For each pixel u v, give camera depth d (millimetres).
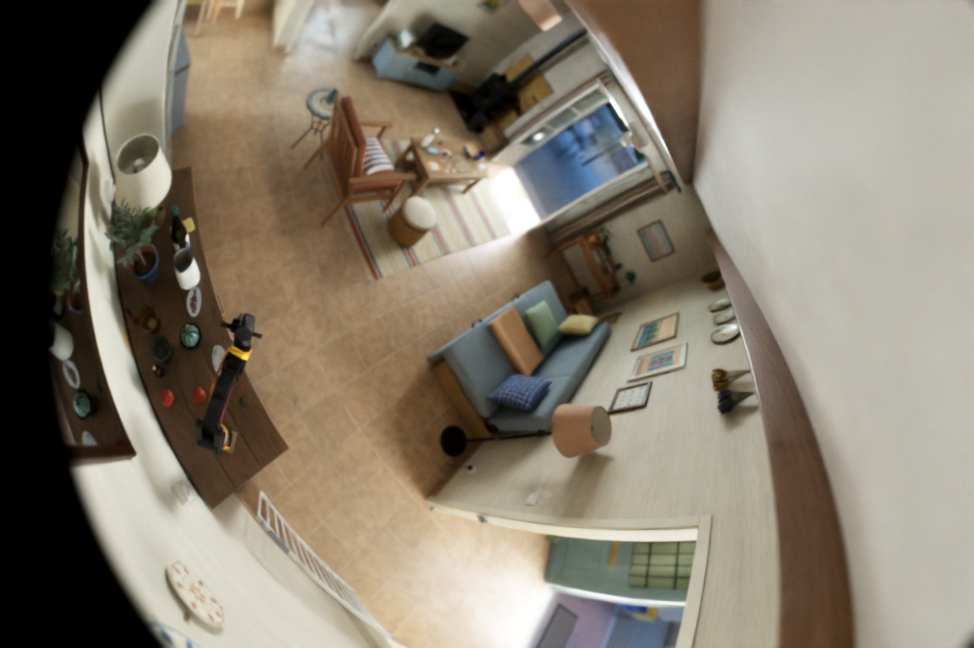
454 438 2383
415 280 2611
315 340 1679
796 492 406
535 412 2248
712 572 716
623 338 3369
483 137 4201
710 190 1319
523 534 2574
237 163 1233
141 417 250
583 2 139
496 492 1754
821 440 430
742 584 616
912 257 89
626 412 1977
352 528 1404
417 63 2927
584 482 1511
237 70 1056
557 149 6984
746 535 776
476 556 2067
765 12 101
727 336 2158
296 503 1172
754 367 835
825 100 108
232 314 1170
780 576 286
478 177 3205
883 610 88
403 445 2006
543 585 2449
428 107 3380
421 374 2374
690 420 1558
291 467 1247
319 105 1490
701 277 4002
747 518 838
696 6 166
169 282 490
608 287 4471
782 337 715
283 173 1613
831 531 293
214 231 1087
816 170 171
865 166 103
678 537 983
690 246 4269
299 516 1148
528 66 3978
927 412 90
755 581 599
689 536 958
